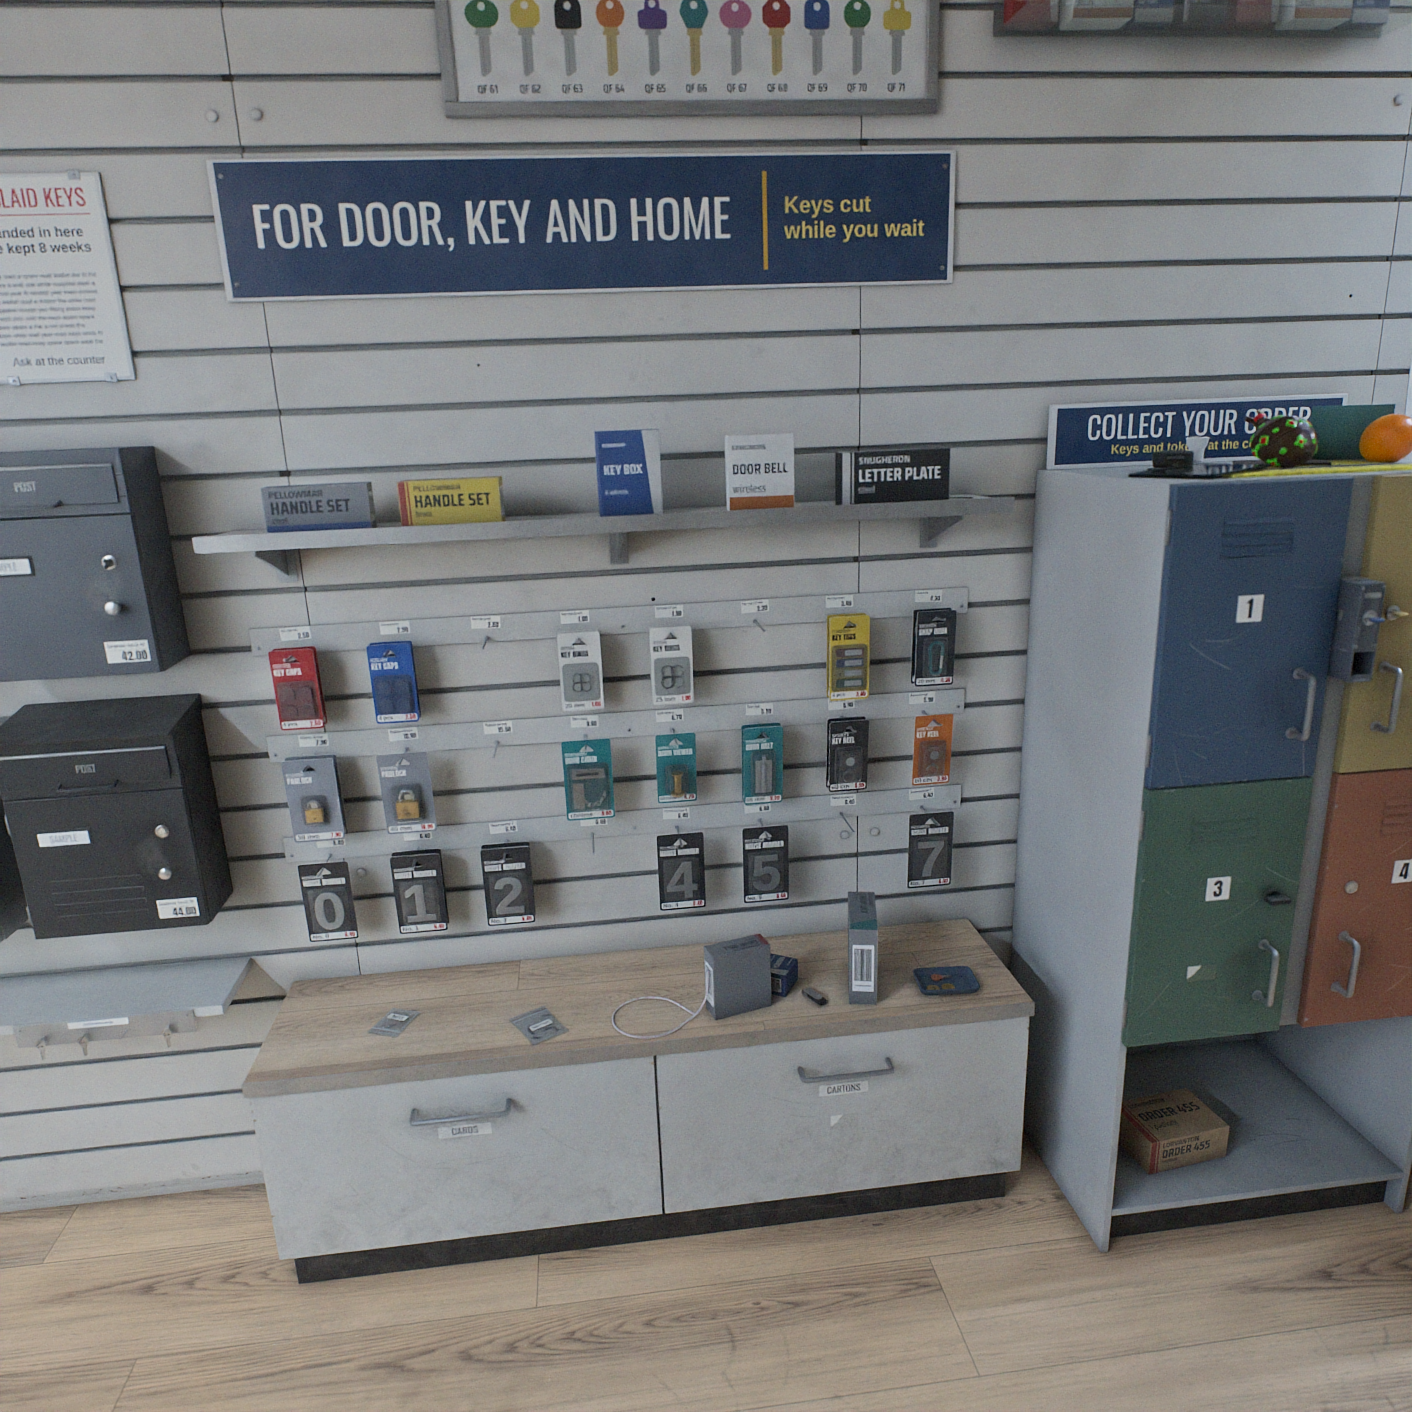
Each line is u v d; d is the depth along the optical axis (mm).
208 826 1820
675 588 1868
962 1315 1730
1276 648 1540
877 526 1882
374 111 1605
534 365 1735
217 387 1685
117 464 1570
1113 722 1673
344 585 1806
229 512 1740
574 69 1616
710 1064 1778
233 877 1915
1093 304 1820
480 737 1895
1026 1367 1632
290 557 1769
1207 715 1557
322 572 1785
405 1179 1767
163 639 1682
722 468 1820
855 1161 1871
